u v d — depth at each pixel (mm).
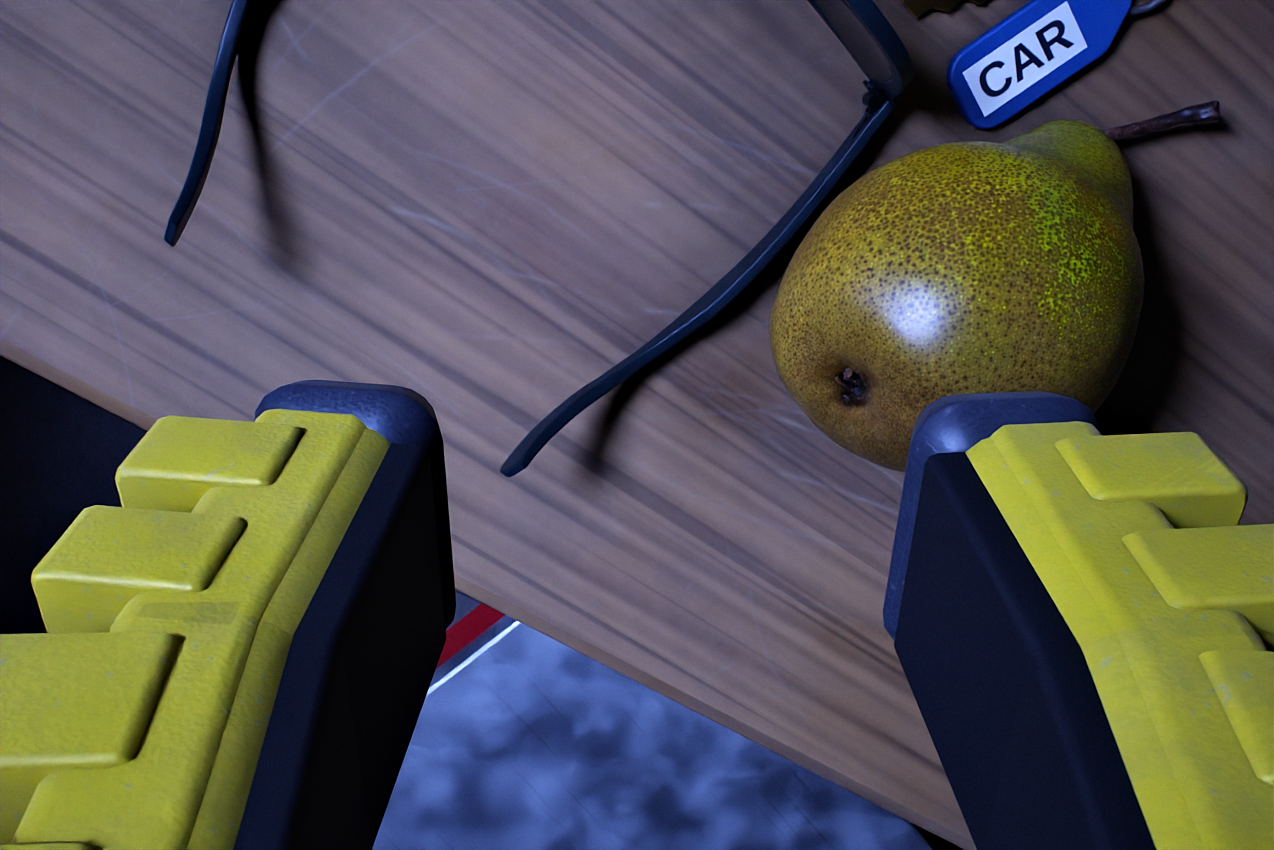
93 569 71
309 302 305
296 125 293
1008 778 74
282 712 65
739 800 583
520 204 307
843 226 271
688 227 315
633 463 330
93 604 72
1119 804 61
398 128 297
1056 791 65
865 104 309
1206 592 71
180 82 287
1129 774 62
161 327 301
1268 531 76
